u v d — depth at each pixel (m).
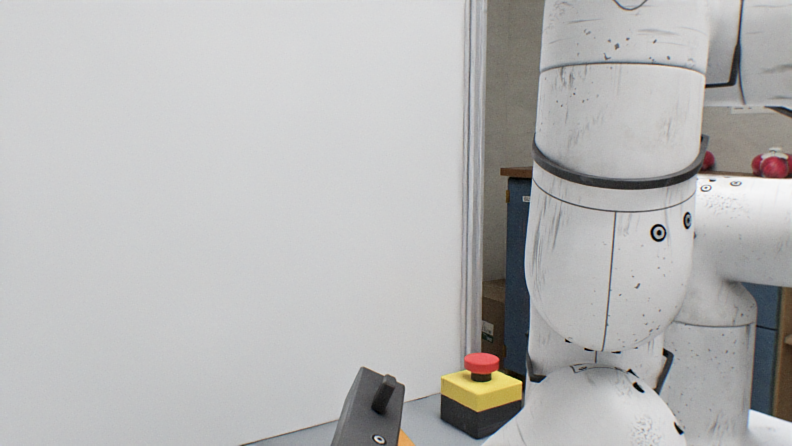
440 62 0.888
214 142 0.742
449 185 0.919
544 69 0.363
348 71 0.819
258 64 0.758
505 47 3.511
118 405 0.719
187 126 0.724
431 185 0.903
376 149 0.852
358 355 0.872
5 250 0.647
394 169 0.869
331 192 0.825
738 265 0.537
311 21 0.786
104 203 0.689
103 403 0.711
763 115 2.557
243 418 0.797
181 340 0.747
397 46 0.851
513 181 2.821
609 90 0.329
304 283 0.819
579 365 0.388
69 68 0.658
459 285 0.948
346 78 0.818
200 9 0.718
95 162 0.680
